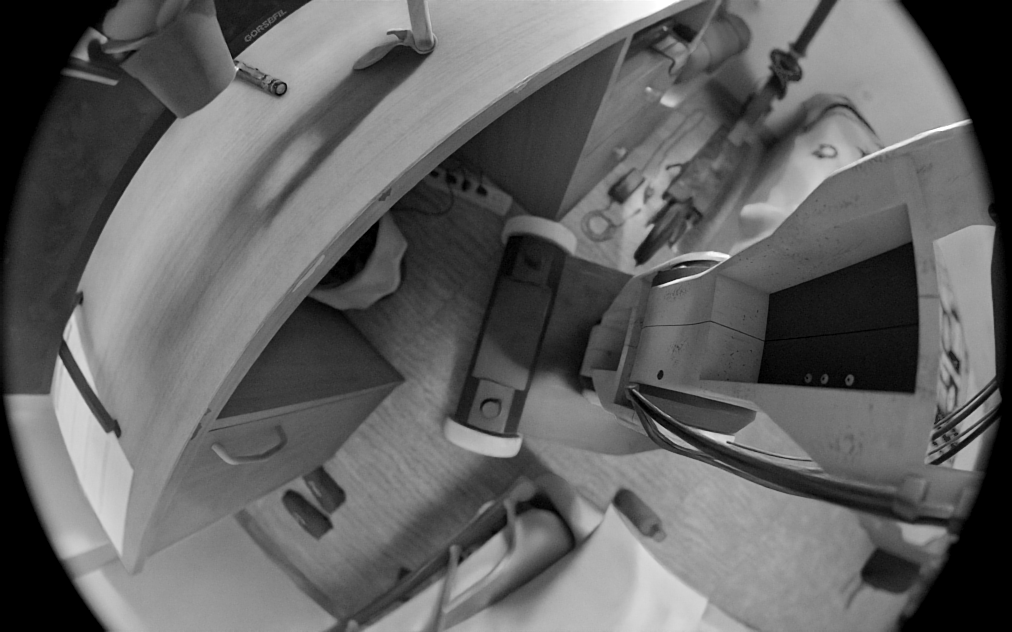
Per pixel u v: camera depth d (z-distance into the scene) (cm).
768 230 58.4
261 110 22.1
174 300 19.7
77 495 21.9
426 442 89.6
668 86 63.2
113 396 18.2
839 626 70.7
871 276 10.6
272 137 21.6
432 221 97.9
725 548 84.7
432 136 21.5
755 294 21.3
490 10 23.7
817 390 10.3
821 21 35.0
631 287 41.3
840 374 12.1
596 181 91.0
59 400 17.2
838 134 51.5
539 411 74.7
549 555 45.9
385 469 88.3
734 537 85.2
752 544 84.5
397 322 93.8
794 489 9.2
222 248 20.3
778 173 75.1
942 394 40.3
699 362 21.4
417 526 86.1
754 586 81.4
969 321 42.4
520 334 74.7
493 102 22.1
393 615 51.0
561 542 48.1
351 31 23.4
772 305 20.5
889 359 8.6
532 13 23.7
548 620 33.0
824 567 80.4
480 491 88.0
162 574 36.6
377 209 22.0
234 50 15.5
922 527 36.2
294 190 20.9
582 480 88.7
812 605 76.8
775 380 18.2
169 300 19.7
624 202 97.6
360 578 82.6
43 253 8.2
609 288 78.6
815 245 12.9
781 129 93.7
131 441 17.7
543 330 75.5
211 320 19.5
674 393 25.5
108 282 19.8
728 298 21.4
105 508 15.9
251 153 21.4
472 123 22.4
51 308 10.6
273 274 20.0
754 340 20.8
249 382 31.9
